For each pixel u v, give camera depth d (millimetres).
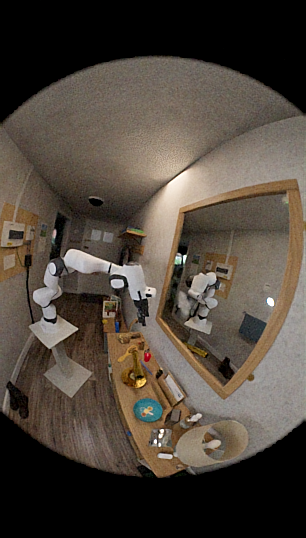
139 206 1809
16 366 391
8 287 611
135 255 1562
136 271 532
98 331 1786
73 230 2602
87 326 1810
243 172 315
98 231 2915
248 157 275
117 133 416
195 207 556
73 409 403
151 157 655
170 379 472
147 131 406
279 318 187
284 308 181
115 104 192
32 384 382
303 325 129
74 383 708
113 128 369
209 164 491
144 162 724
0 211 357
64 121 204
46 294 600
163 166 748
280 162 163
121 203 1767
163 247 872
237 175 344
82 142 445
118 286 538
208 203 474
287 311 172
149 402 360
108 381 923
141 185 1119
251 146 243
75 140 405
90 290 3092
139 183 1080
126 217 2674
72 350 1173
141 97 164
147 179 983
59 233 3942
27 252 914
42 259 1407
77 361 1036
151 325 868
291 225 177
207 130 323
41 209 1053
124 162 736
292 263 178
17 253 733
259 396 135
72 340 1351
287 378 99
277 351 169
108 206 1986
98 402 607
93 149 544
